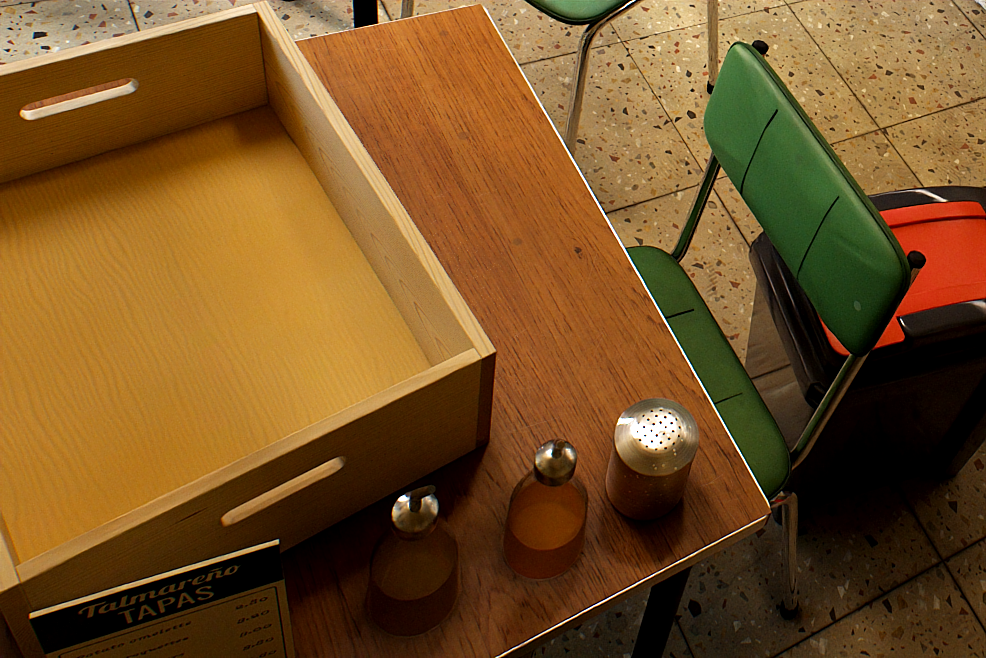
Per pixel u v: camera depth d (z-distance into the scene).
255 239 1.129
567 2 1.904
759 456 1.434
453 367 0.947
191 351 1.042
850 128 2.486
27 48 2.155
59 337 1.027
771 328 1.694
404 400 0.926
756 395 1.496
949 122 2.570
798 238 1.331
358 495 0.977
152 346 1.038
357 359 1.069
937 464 1.953
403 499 0.868
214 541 0.891
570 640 1.673
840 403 1.535
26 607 0.806
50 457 0.961
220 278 1.094
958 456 1.916
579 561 1.006
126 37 1.100
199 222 1.129
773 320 1.619
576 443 1.076
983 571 1.881
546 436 1.074
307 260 1.126
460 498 1.020
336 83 1.298
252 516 0.900
